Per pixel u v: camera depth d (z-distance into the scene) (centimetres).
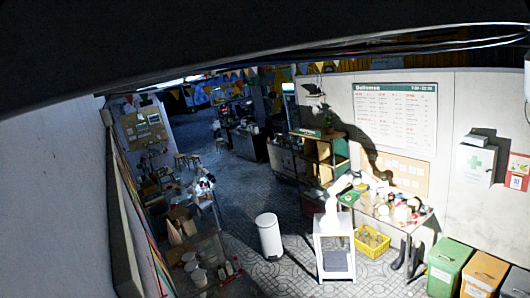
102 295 20.6
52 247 14.8
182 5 10.7
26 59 8.2
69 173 26.5
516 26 300.9
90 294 17.9
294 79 390.4
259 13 12.7
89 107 82.7
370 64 539.2
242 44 12.6
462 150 210.0
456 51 390.1
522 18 40.1
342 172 367.7
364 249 344.7
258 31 12.8
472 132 209.3
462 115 212.1
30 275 10.7
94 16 9.1
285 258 360.0
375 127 296.3
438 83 220.7
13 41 7.8
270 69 854.4
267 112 960.4
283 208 479.3
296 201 493.2
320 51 21.8
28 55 8.2
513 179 189.3
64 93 9.2
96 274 21.6
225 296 217.6
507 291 178.8
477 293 205.7
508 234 204.5
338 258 307.8
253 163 719.7
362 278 301.9
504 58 332.8
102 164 61.9
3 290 7.8
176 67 11.3
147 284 53.0
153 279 70.1
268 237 347.4
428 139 246.4
